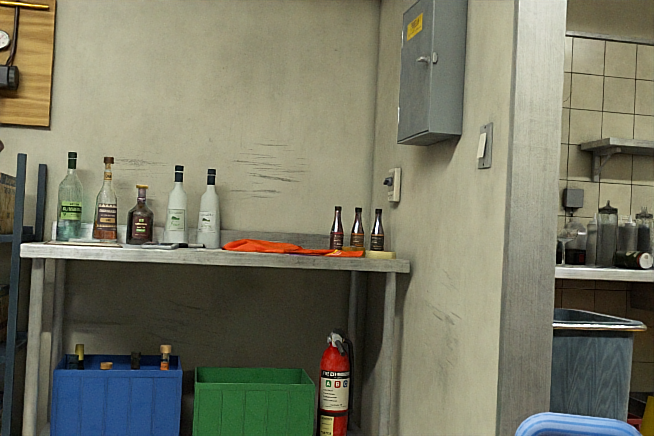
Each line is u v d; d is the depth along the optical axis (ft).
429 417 7.386
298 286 9.758
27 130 9.094
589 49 10.657
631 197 10.770
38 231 8.999
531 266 5.816
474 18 6.791
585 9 10.651
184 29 9.492
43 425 9.097
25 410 7.345
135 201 9.347
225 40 9.597
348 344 8.740
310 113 9.815
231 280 9.581
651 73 10.856
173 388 7.991
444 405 7.013
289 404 8.216
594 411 6.616
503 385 5.758
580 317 7.674
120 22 9.332
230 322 9.573
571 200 10.450
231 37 9.613
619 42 10.766
